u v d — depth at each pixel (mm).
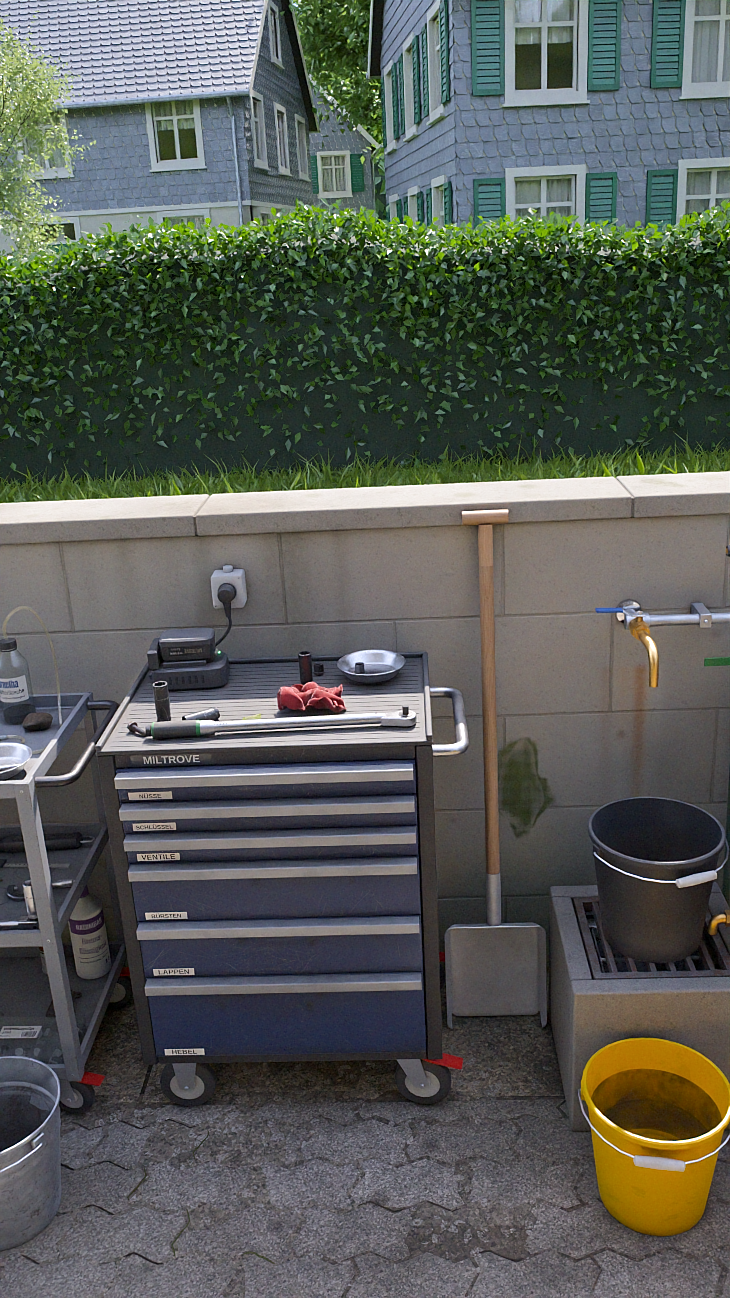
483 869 2707
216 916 2183
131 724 2139
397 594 2466
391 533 2417
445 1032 2610
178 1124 2376
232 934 2166
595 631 2481
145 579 2474
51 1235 2121
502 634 2491
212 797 2090
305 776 2039
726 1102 2037
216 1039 2289
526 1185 2174
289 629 2504
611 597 2452
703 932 2439
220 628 2509
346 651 2518
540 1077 2453
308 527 2407
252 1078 2499
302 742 2064
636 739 2571
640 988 2175
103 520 2417
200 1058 2325
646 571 2428
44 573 2477
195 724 2097
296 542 2432
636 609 2447
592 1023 2196
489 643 2413
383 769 2034
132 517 2417
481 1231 2080
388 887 2146
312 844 2089
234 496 2569
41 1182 2086
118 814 2121
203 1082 2390
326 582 2462
